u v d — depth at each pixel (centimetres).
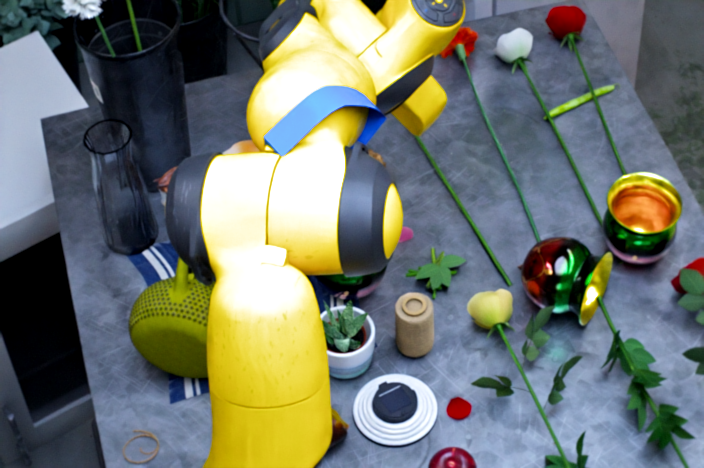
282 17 154.5
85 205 218.6
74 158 224.8
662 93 352.4
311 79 137.0
